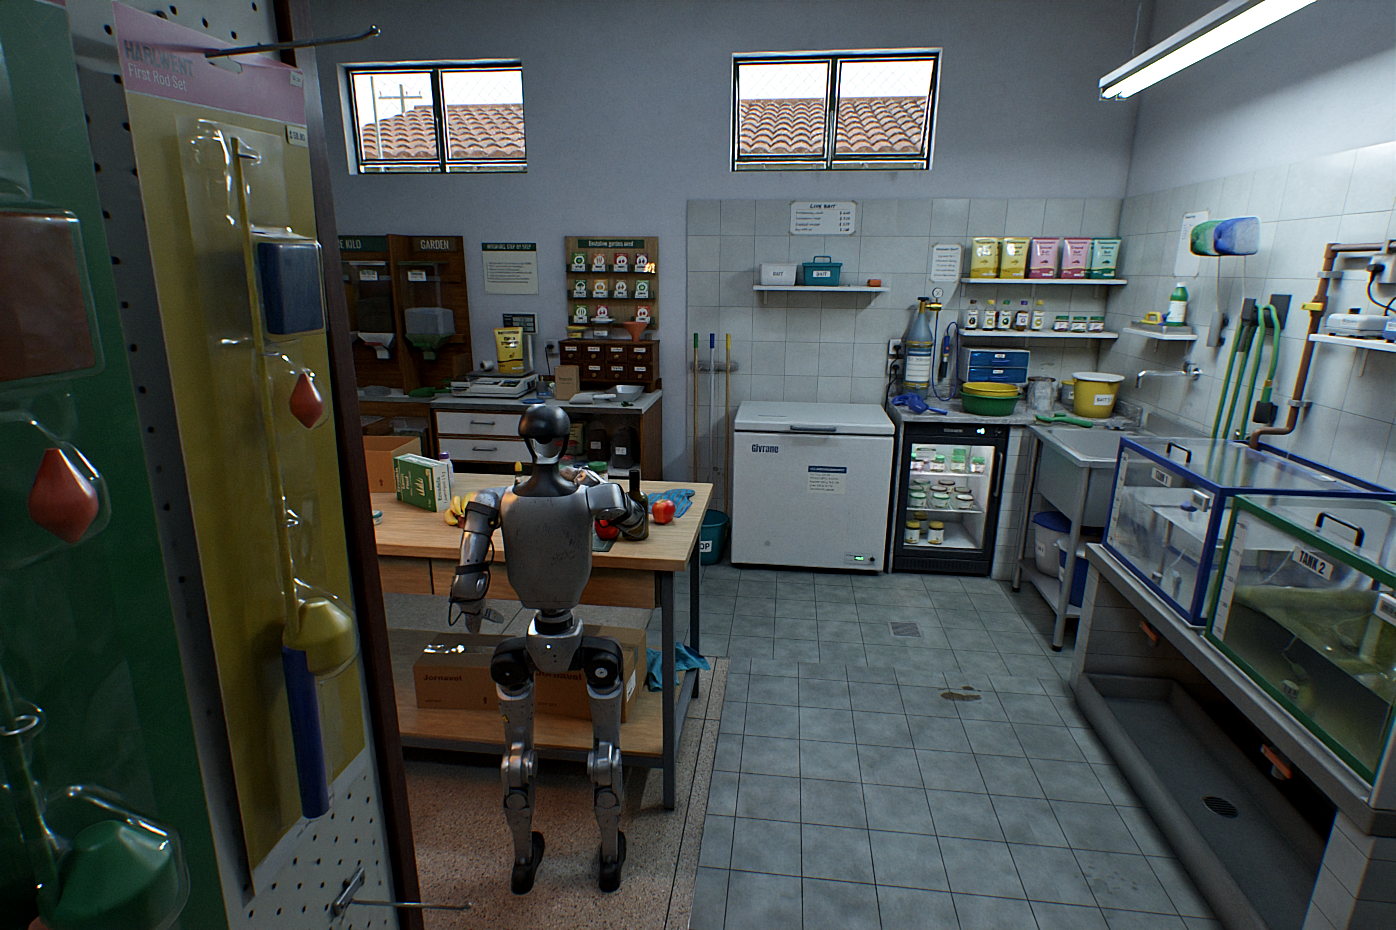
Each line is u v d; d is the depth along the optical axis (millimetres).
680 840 2094
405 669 2604
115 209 415
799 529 3847
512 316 4249
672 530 2149
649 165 4068
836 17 3761
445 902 1884
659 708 2385
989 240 3833
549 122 4070
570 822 2159
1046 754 2472
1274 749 1767
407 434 4145
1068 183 3841
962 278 3981
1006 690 2847
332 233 596
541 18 3930
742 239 4103
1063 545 3161
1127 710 2663
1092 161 3800
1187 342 3133
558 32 3939
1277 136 2625
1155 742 2483
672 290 4241
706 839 2093
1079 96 3726
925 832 2126
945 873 1982
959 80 3772
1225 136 2944
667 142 4024
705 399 4380
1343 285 2267
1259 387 2650
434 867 1994
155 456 448
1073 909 1874
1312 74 2459
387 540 2054
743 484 3817
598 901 1891
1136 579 2396
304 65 554
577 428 4286
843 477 3741
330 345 601
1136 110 3713
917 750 2488
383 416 4308
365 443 2670
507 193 4203
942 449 4227
